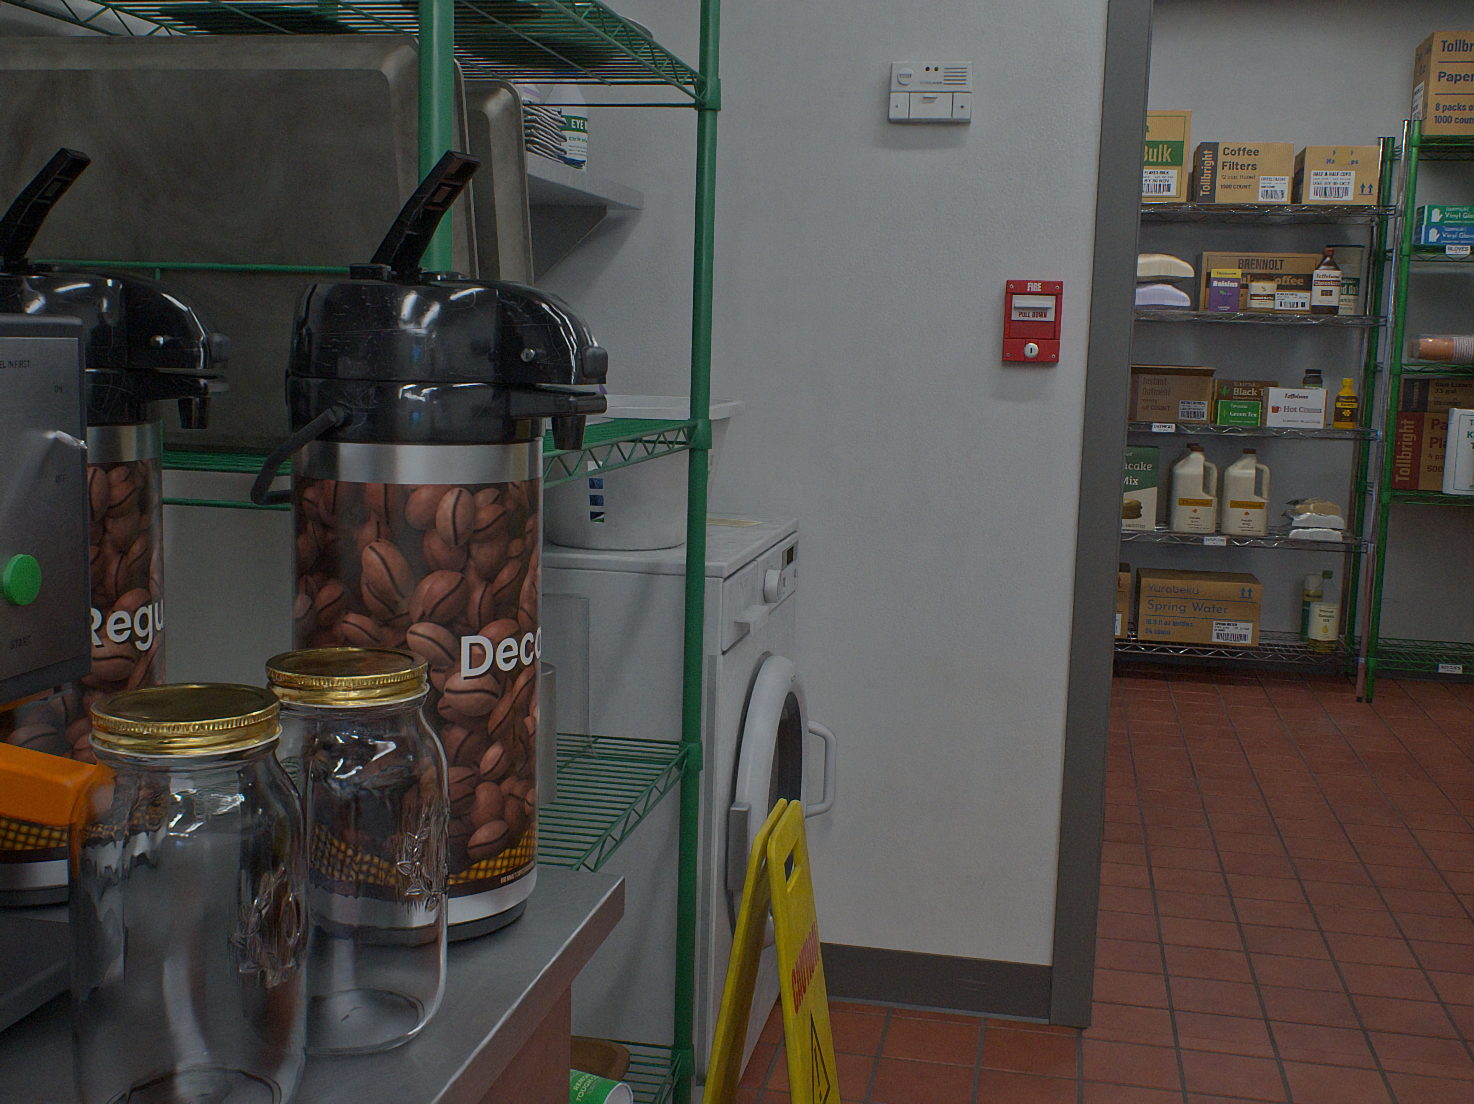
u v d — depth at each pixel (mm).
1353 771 4480
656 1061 2244
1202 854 3706
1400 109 5537
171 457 1290
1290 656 5831
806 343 2703
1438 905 3411
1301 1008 2855
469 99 1385
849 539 2730
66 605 859
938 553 2704
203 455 1312
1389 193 5552
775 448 2736
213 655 1926
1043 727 2706
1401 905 3404
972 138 2609
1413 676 5756
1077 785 2693
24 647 826
